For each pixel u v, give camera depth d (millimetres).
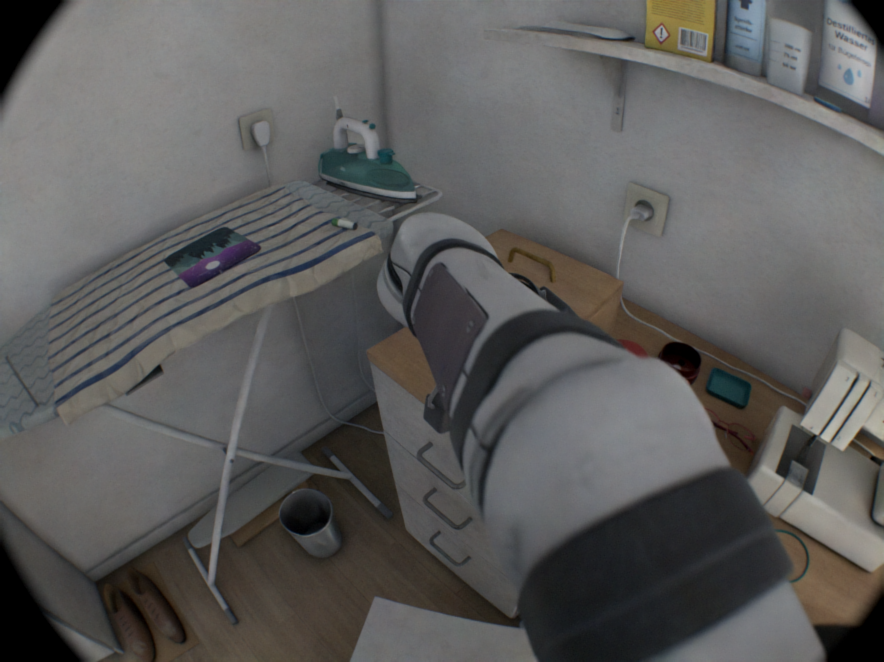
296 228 804
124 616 836
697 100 595
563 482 72
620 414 75
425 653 513
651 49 471
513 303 136
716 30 453
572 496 69
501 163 967
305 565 1161
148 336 561
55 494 807
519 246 841
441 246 214
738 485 64
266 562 1155
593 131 769
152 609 892
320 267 715
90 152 646
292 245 754
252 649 920
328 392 1491
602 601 55
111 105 634
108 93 615
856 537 372
